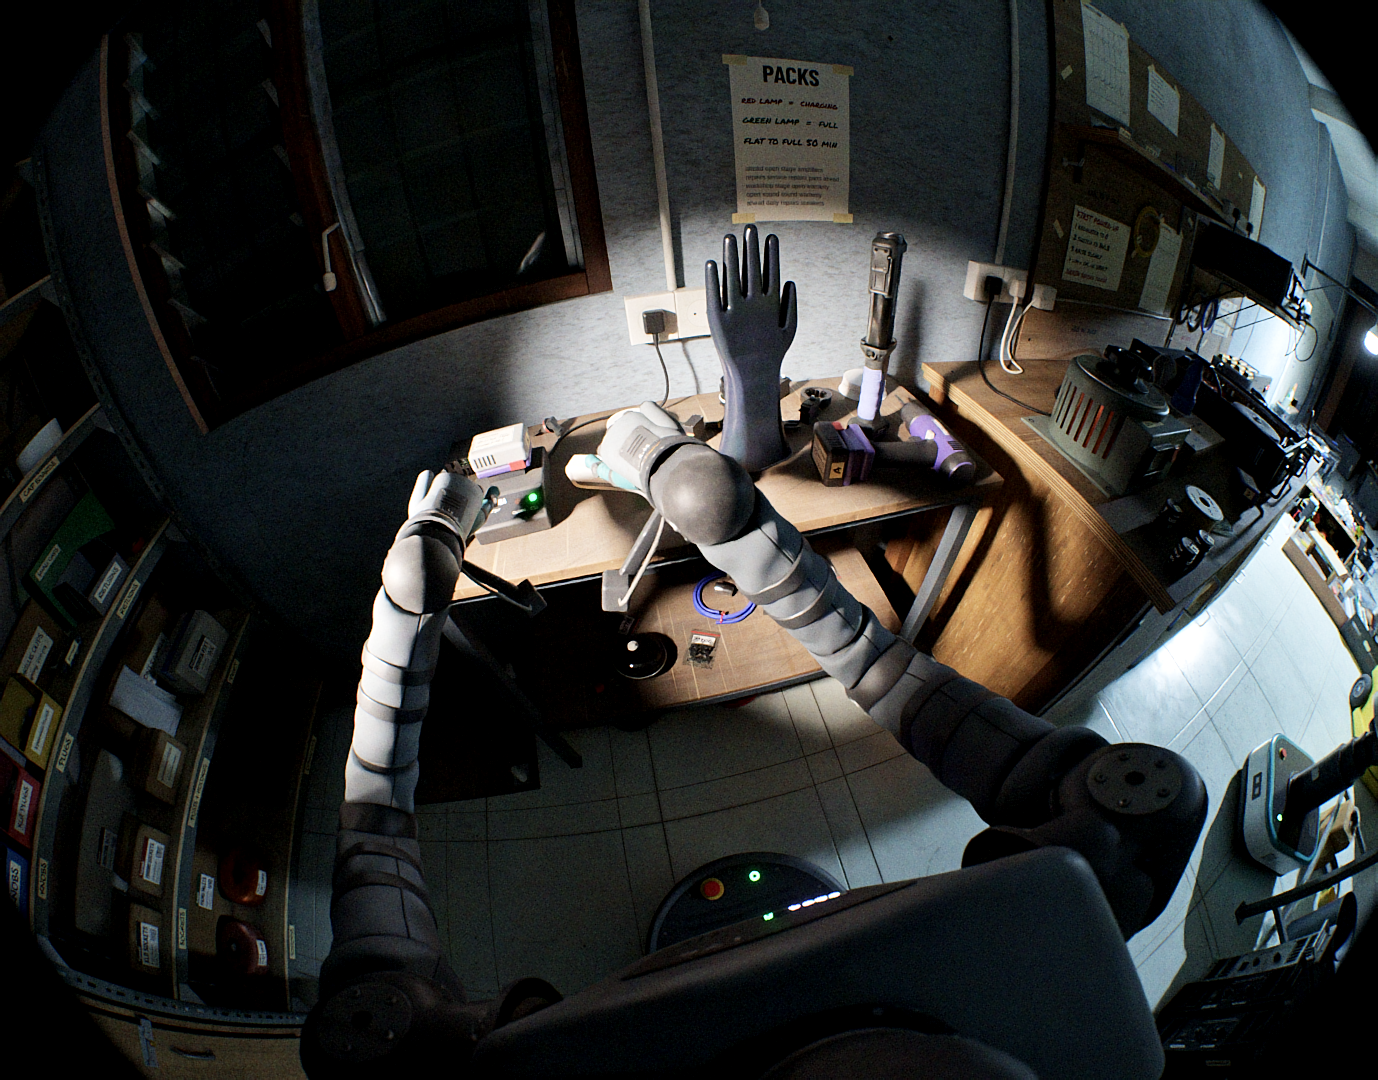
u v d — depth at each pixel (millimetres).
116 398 444
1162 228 663
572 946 766
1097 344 949
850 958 87
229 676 775
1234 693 857
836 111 540
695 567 1230
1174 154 477
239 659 832
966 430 917
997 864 103
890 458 625
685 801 1048
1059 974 63
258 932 508
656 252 690
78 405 371
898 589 1391
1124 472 530
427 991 106
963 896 95
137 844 283
